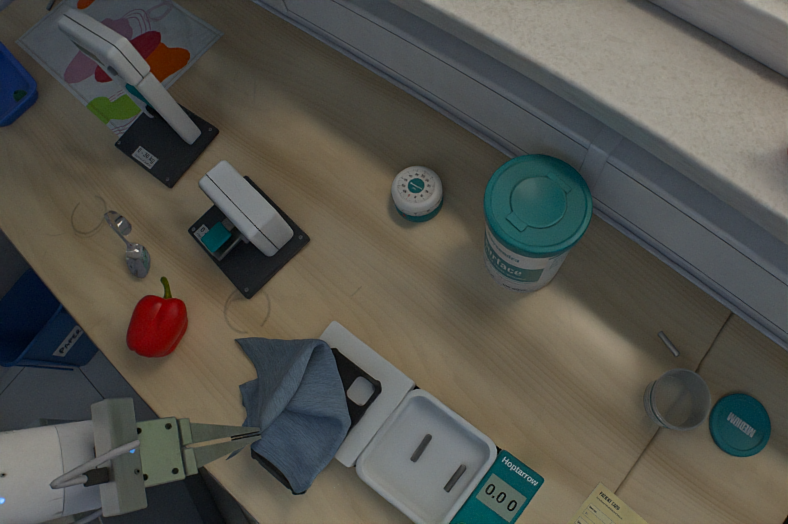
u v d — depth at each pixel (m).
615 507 0.569
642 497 0.570
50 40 0.896
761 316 0.528
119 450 0.360
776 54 0.413
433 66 0.592
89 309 0.709
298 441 0.583
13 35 0.914
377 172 0.734
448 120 0.751
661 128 0.419
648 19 0.457
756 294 0.504
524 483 0.561
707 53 0.440
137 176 0.773
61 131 0.821
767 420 0.573
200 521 1.097
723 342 0.616
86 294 0.717
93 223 0.755
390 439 0.610
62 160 0.801
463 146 0.735
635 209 0.545
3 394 1.496
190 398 0.655
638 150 0.502
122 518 1.111
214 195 0.633
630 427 0.597
